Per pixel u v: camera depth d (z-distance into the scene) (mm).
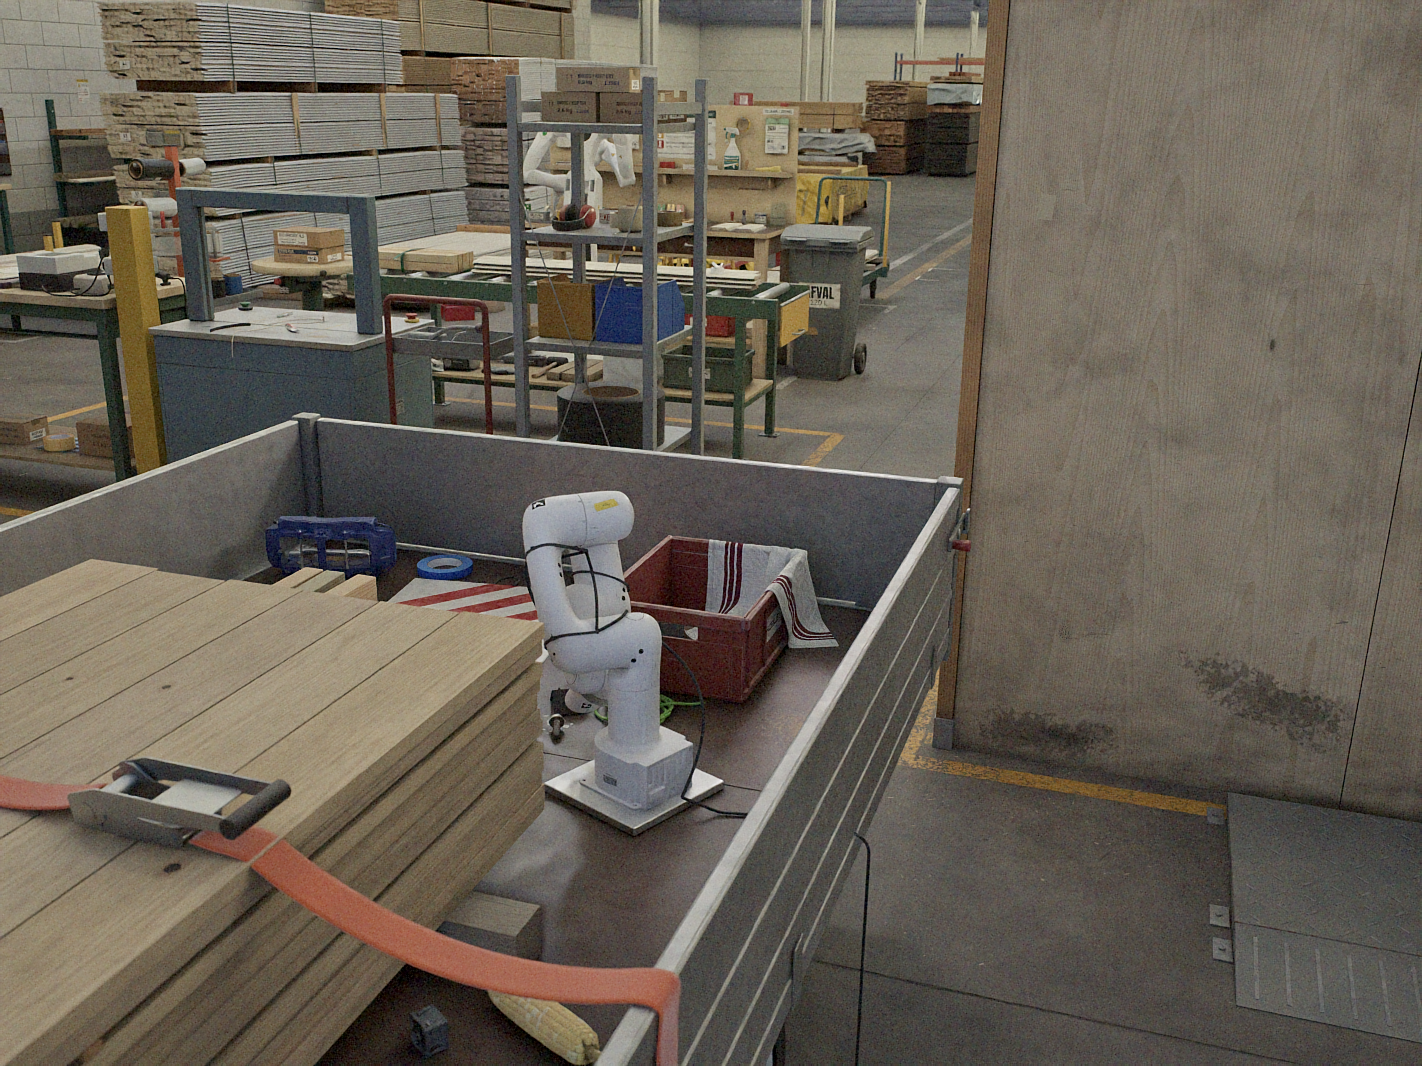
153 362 5403
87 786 1378
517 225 4659
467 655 1744
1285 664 3372
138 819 1297
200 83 11047
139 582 1981
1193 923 2956
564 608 1998
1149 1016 2655
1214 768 3509
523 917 1688
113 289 5453
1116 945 2875
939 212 20511
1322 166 3022
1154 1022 2638
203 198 5265
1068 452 3390
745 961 1456
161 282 5773
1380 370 3106
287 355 5128
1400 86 2929
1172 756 3536
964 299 11873
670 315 4896
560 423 4943
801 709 2428
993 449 3448
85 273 5571
